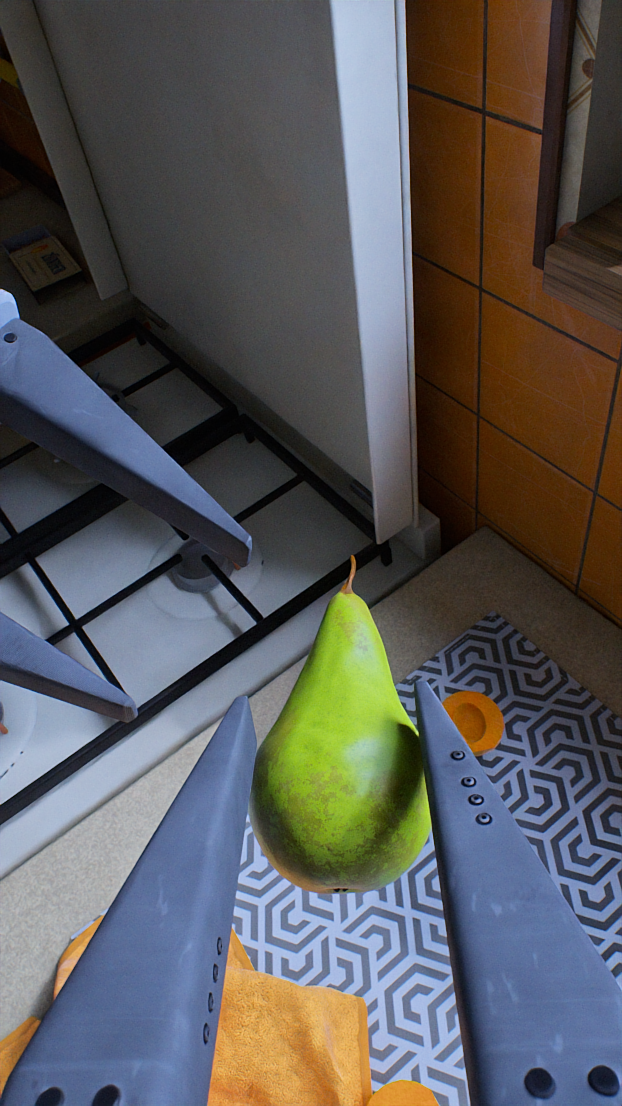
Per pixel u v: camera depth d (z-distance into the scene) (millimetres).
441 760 201
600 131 385
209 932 168
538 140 398
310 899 492
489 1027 136
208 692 636
